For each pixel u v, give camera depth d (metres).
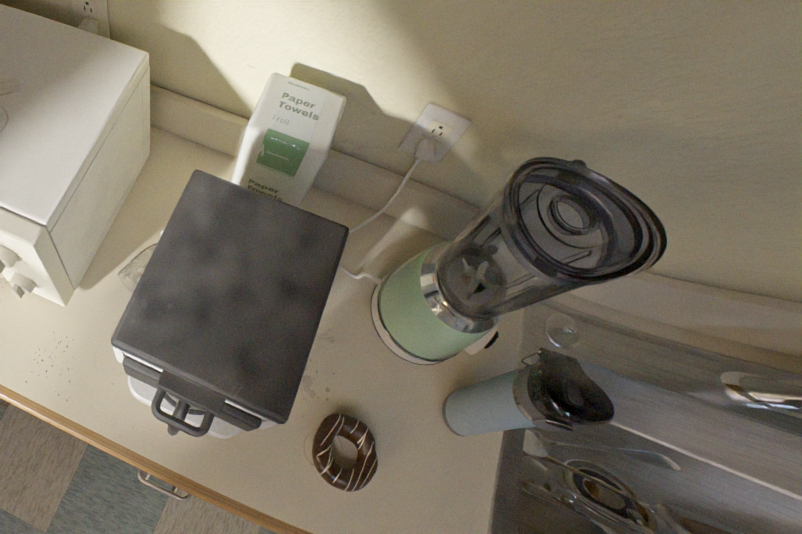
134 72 0.720
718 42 0.516
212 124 0.929
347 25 0.655
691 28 0.508
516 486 0.729
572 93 0.576
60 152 0.663
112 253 0.901
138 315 0.519
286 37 0.718
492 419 0.649
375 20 0.629
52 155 0.661
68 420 0.784
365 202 0.931
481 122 0.680
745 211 0.656
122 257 0.898
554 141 0.641
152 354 0.503
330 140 0.667
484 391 0.669
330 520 0.721
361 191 0.909
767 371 0.815
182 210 0.570
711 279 0.760
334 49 0.699
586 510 0.872
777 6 0.497
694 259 0.735
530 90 0.596
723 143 0.590
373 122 0.782
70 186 0.646
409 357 0.778
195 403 0.490
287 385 0.490
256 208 0.571
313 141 0.665
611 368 0.807
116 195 0.863
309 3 0.653
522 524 0.857
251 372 0.495
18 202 0.632
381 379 0.809
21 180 0.645
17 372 0.814
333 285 0.876
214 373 0.495
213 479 0.749
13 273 0.787
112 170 0.787
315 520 0.722
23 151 0.663
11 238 0.617
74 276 0.817
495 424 0.650
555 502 0.863
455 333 0.669
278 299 0.526
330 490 0.740
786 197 0.635
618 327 0.835
